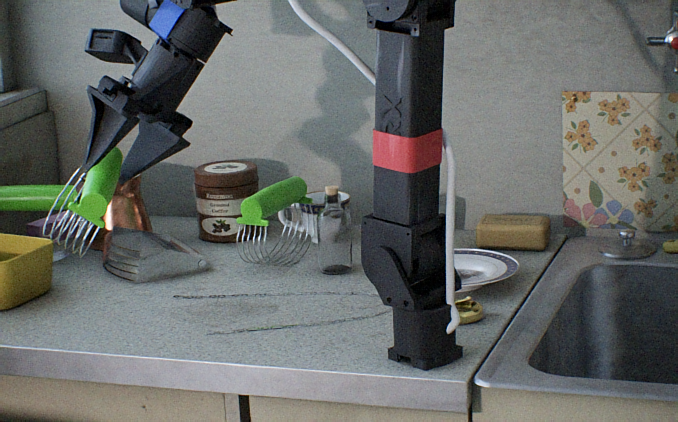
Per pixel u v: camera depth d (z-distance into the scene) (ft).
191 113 6.938
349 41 6.619
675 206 6.344
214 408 5.436
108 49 5.575
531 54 6.386
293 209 6.899
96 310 5.848
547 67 6.378
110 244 6.437
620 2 6.218
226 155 6.935
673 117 6.255
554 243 6.396
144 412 5.532
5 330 5.678
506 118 6.488
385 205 5.057
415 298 5.025
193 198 7.041
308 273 6.164
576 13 6.285
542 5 6.320
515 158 6.519
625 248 6.219
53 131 7.158
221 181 6.551
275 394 5.216
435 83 4.965
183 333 5.557
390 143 4.978
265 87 6.794
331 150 6.771
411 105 4.907
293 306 5.786
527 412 5.008
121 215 6.571
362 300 5.815
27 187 6.430
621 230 6.245
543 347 5.420
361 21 6.580
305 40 6.681
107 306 5.888
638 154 6.338
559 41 6.336
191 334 5.543
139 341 5.498
